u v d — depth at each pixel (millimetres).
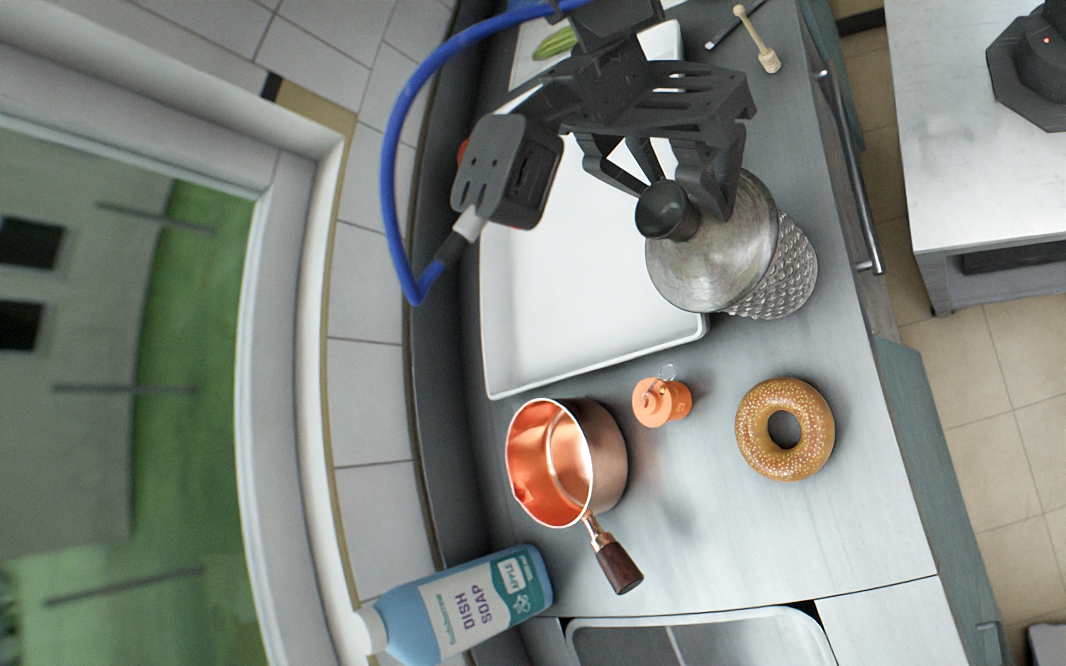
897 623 387
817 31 810
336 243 279
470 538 363
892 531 407
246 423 171
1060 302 1353
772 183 476
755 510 410
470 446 416
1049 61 515
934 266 653
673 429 426
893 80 603
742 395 433
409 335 365
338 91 277
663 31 488
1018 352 1327
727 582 394
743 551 402
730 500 412
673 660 519
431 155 429
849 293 452
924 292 1363
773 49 511
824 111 929
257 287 204
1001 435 1281
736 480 416
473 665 286
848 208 919
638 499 410
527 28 545
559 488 405
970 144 583
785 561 400
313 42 233
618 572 324
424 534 309
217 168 160
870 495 414
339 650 176
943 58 610
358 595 202
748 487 415
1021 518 1233
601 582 389
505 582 323
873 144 1458
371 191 333
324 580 192
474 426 422
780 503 412
